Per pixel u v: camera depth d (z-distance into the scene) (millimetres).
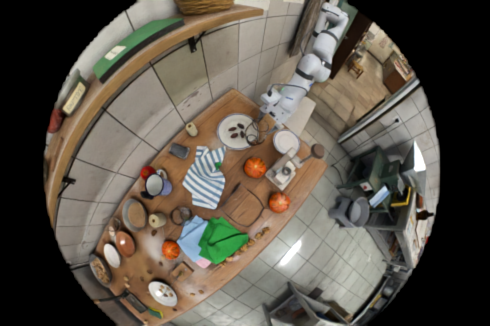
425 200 624
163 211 594
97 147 313
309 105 906
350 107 1815
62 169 104
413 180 544
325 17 225
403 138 726
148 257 536
